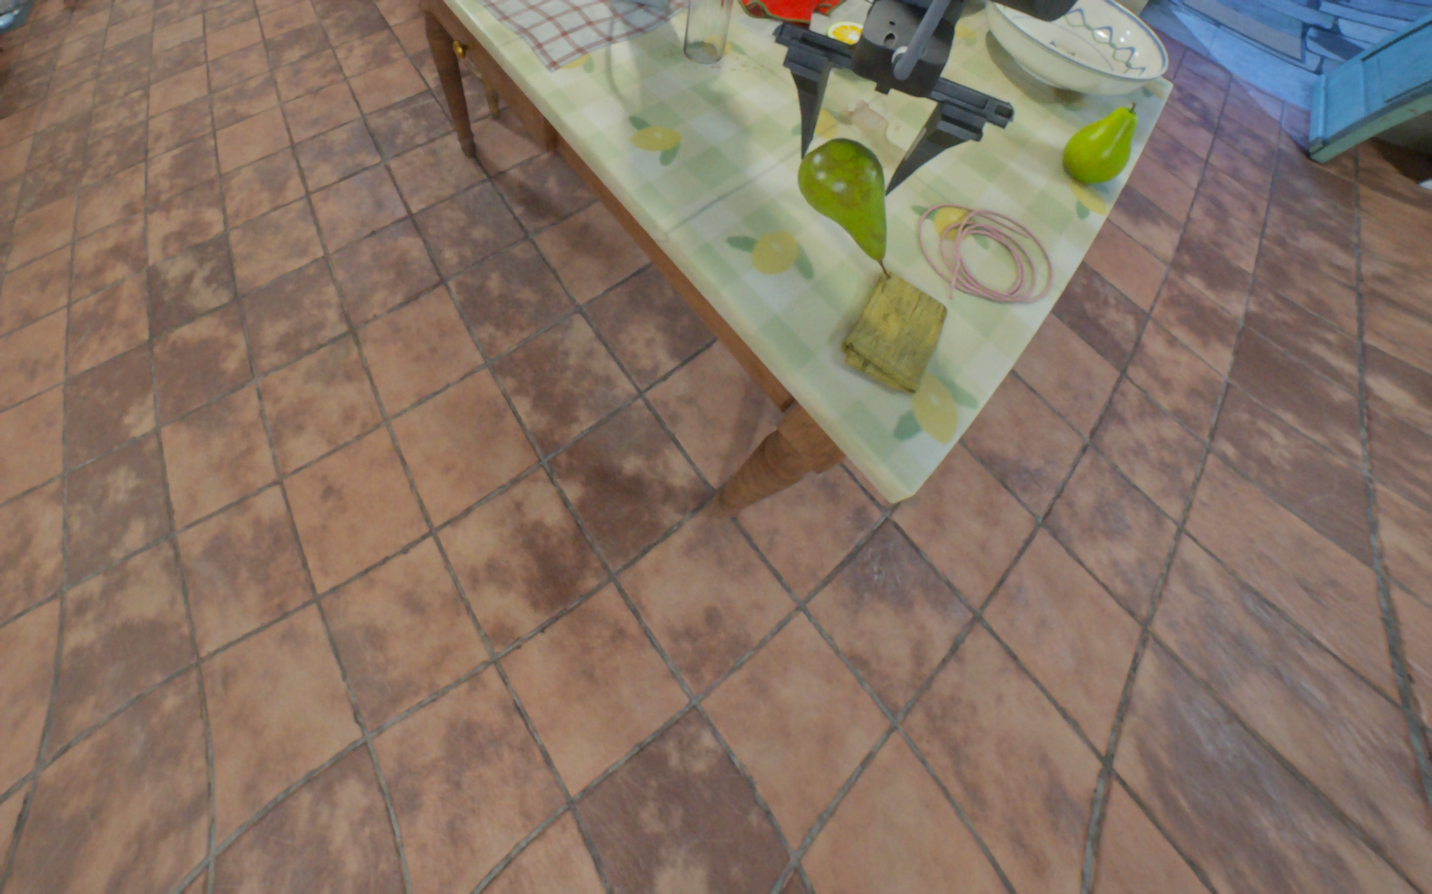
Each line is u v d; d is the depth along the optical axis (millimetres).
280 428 1026
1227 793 584
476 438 1028
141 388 1064
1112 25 661
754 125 592
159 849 560
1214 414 935
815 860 548
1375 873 561
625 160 556
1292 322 1071
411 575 842
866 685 693
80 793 592
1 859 564
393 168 1573
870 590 801
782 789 601
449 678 725
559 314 1232
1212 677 651
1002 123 313
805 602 801
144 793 591
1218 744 609
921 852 549
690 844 564
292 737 644
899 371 378
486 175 1553
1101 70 536
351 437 1022
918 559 828
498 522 915
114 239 1368
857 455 358
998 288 433
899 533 866
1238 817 573
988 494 895
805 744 640
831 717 664
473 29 775
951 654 707
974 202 505
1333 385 956
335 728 658
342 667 727
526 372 1131
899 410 364
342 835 569
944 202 507
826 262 462
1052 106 613
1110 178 487
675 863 551
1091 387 1023
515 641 772
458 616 797
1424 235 1262
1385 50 1605
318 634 759
